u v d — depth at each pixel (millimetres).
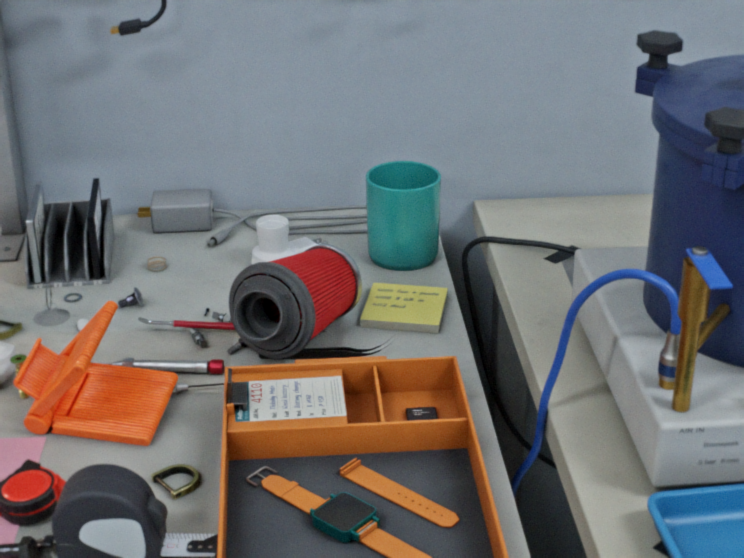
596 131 1472
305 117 1437
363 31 1396
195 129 1433
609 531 963
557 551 1756
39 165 1438
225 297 1291
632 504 992
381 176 1357
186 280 1324
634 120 1469
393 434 1041
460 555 935
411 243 1322
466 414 1049
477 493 999
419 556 930
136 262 1361
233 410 1050
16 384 1068
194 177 1460
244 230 1428
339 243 1397
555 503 1717
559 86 1443
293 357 1184
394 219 1309
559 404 1116
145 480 935
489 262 1394
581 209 1470
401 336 1221
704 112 1001
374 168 1345
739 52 1440
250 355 1192
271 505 988
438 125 1453
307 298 1133
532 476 1693
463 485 1009
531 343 1207
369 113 1440
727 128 919
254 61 1402
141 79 1401
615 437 1071
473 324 1456
